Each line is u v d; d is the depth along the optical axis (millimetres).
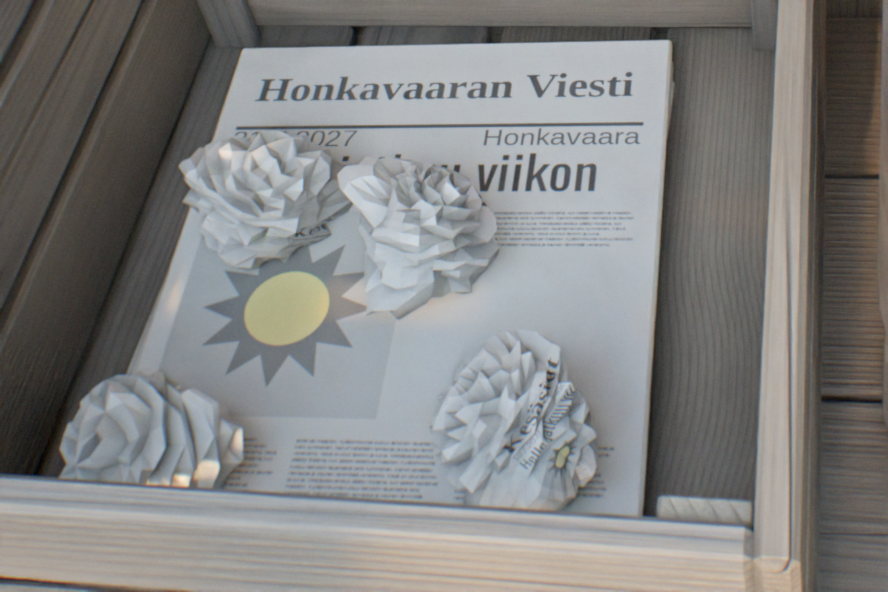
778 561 323
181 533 352
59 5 586
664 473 543
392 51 688
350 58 688
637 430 537
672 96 663
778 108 412
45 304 576
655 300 576
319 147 617
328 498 348
